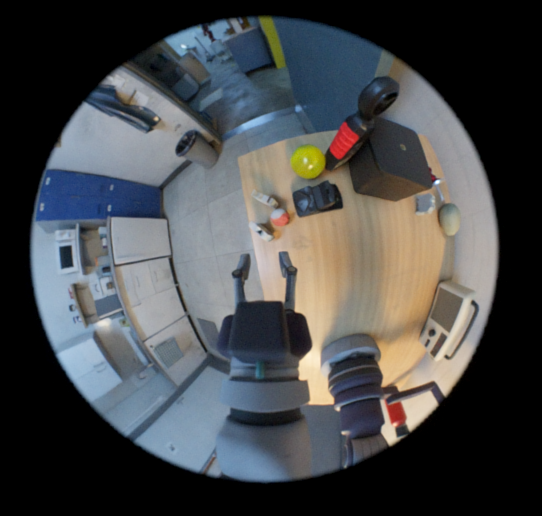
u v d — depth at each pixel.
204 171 1.151
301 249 0.234
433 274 0.119
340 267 0.211
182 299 1.556
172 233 1.452
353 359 0.156
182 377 0.927
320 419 0.406
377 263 0.183
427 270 0.129
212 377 1.150
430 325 0.098
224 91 0.923
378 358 0.145
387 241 0.170
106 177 0.557
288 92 0.690
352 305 0.207
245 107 0.883
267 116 0.832
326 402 0.247
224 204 1.102
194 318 1.535
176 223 1.396
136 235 0.967
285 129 0.810
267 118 0.837
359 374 0.114
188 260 1.374
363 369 0.119
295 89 0.417
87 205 0.400
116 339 0.615
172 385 0.781
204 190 1.172
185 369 1.041
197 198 1.217
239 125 0.944
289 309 0.076
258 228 0.215
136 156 0.654
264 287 0.269
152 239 1.181
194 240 1.293
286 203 0.232
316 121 0.470
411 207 0.137
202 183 1.174
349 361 0.157
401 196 0.116
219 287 1.243
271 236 0.216
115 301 0.662
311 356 0.250
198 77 0.840
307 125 0.646
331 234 0.211
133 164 0.720
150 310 0.990
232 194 1.062
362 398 0.070
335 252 0.212
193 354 1.290
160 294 1.188
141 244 1.026
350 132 0.078
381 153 0.080
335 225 0.206
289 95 0.699
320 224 0.216
